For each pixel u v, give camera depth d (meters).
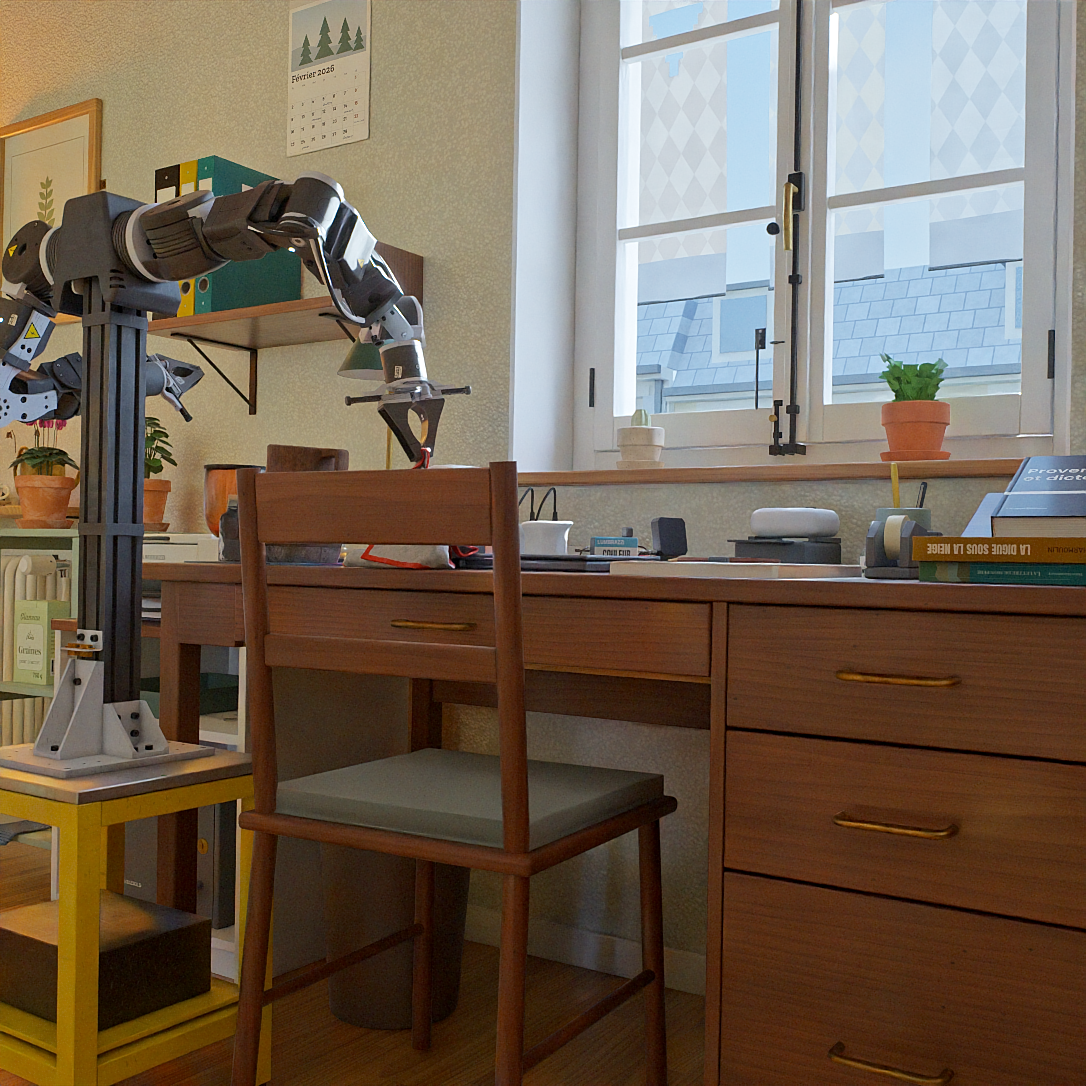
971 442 2.065
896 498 1.780
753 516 1.864
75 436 3.084
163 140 2.907
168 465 2.884
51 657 2.626
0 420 1.714
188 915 1.670
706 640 1.328
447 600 1.528
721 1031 1.313
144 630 2.208
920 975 1.195
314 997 2.046
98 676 1.611
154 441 2.777
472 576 1.484
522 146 2.346
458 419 2.402
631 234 2.434
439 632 1.534
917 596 1.183
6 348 1.698
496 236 2.355
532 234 2.380
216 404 2.793
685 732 2.117
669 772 2.134
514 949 1.291
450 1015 1.977
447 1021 1.951
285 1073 1.744
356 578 1.589
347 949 1.916
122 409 1.636
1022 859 1.143
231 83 2.776
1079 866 1.115
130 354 1.645
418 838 1.361
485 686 2.266
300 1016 1.960
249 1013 1.462
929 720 1.193
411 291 2.421
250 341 2.617
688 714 2.032
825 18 2.204
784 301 2.243
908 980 1.201
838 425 2.184
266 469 1.795
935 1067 1.186
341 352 2.578
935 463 1.853
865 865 1.227
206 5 2.827
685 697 2.035
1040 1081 1.132
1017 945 1.144
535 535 1.855
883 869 1.216
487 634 1.492
